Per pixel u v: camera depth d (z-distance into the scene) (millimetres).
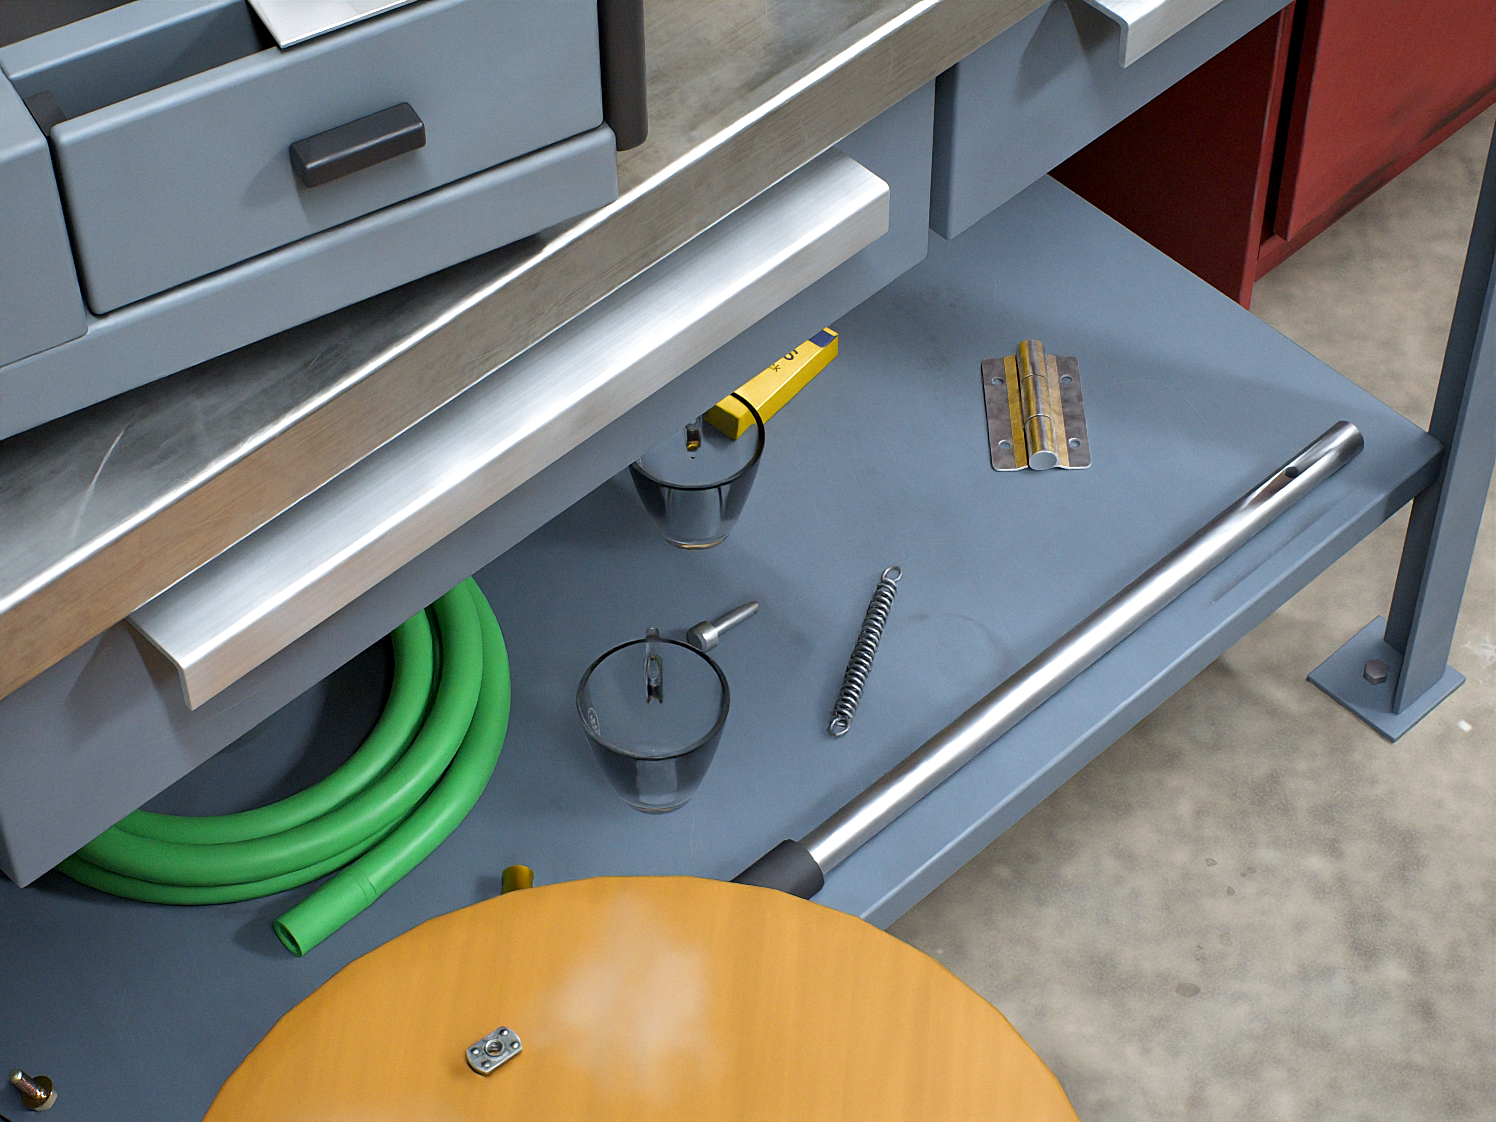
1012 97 1327
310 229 1049
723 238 1215
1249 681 2124
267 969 1754
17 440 1073
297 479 1098
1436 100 2267
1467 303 1901
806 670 1878
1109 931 2004
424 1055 1228
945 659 1882
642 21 1060
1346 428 1962
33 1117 1698
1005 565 1925
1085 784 2074
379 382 1100
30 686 1097
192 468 1065
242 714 1192
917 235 1335
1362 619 2155
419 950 1259
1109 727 1862
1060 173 2344
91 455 1069
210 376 1090
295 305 1067
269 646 1118
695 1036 1232
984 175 1346
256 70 995
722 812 1816
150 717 1154
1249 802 2064
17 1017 1736
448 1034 1234
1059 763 1840
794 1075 1221
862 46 1192
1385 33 2156
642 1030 1234
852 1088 1218
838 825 1777
